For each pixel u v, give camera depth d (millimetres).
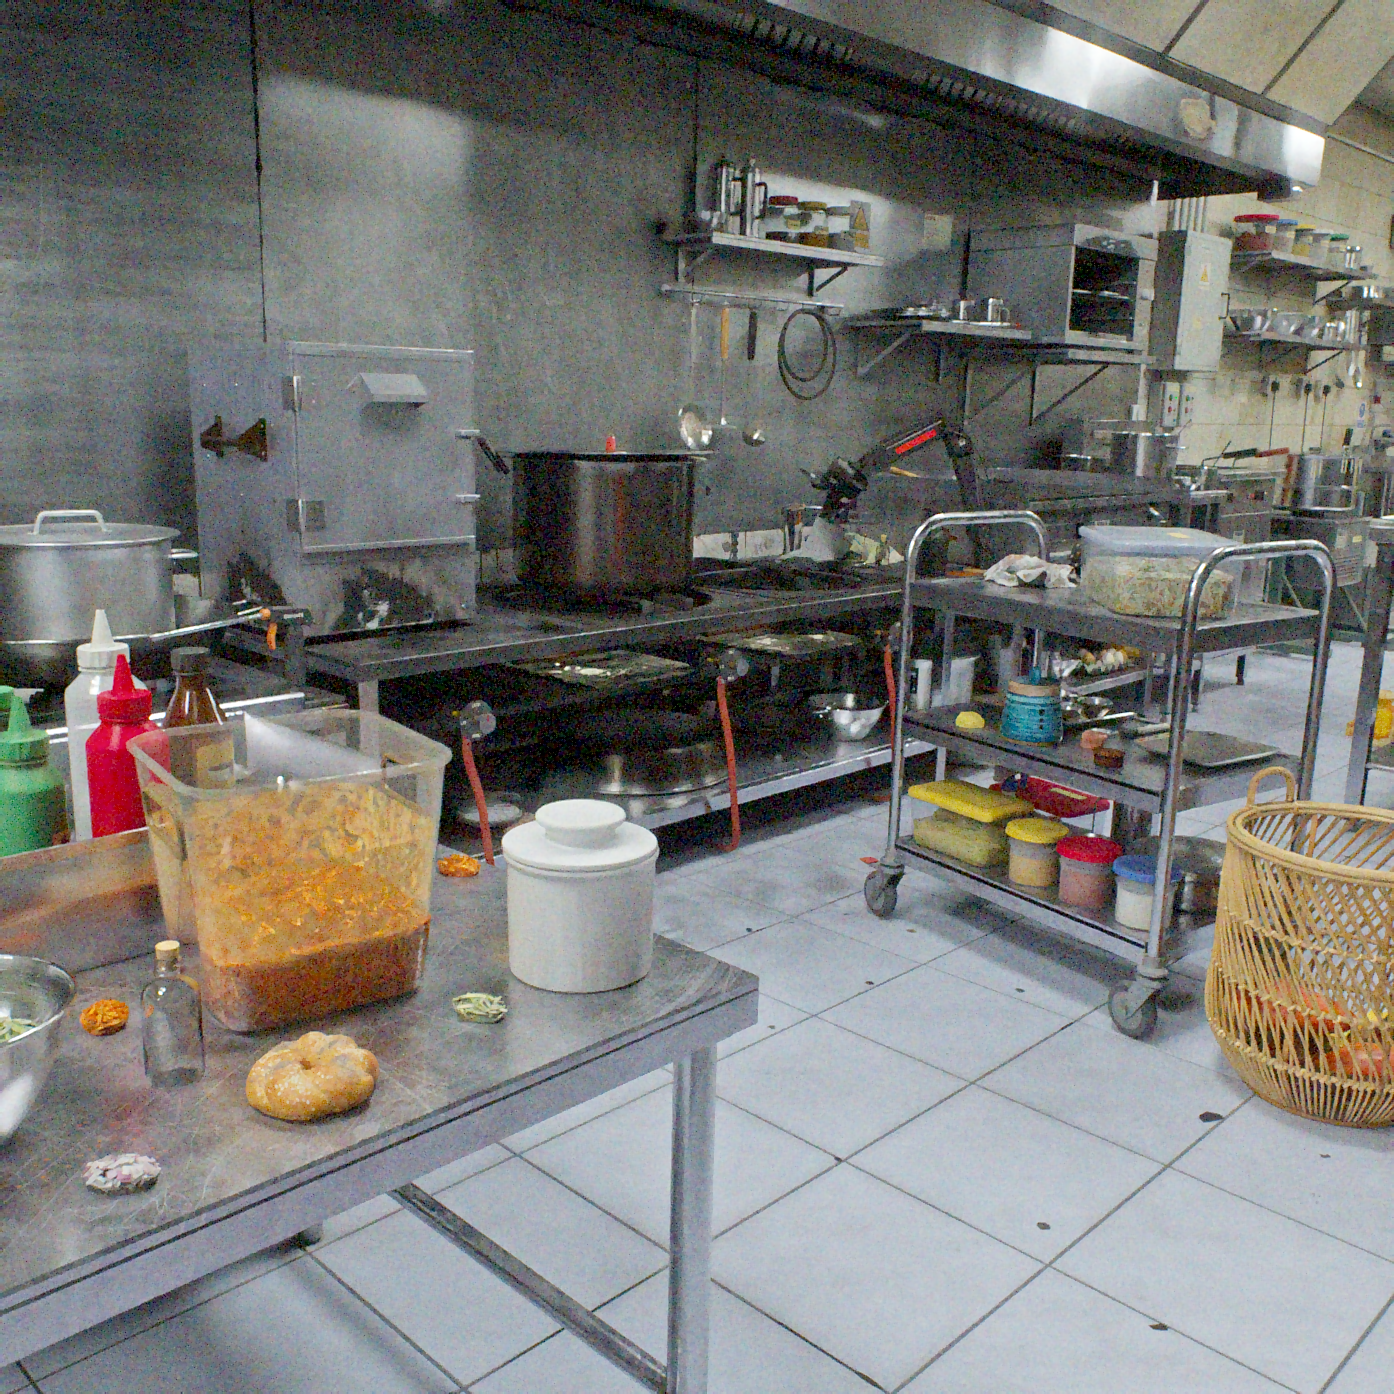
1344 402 7417
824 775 3412
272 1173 841
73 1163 847
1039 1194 1878
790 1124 2044
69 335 2643
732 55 3678
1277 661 5972
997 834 2672
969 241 4697
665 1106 2087
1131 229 5468
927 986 2541
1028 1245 1763
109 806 1159
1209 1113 2105
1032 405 5159
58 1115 902
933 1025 2382
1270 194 4970
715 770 3233
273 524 2535
